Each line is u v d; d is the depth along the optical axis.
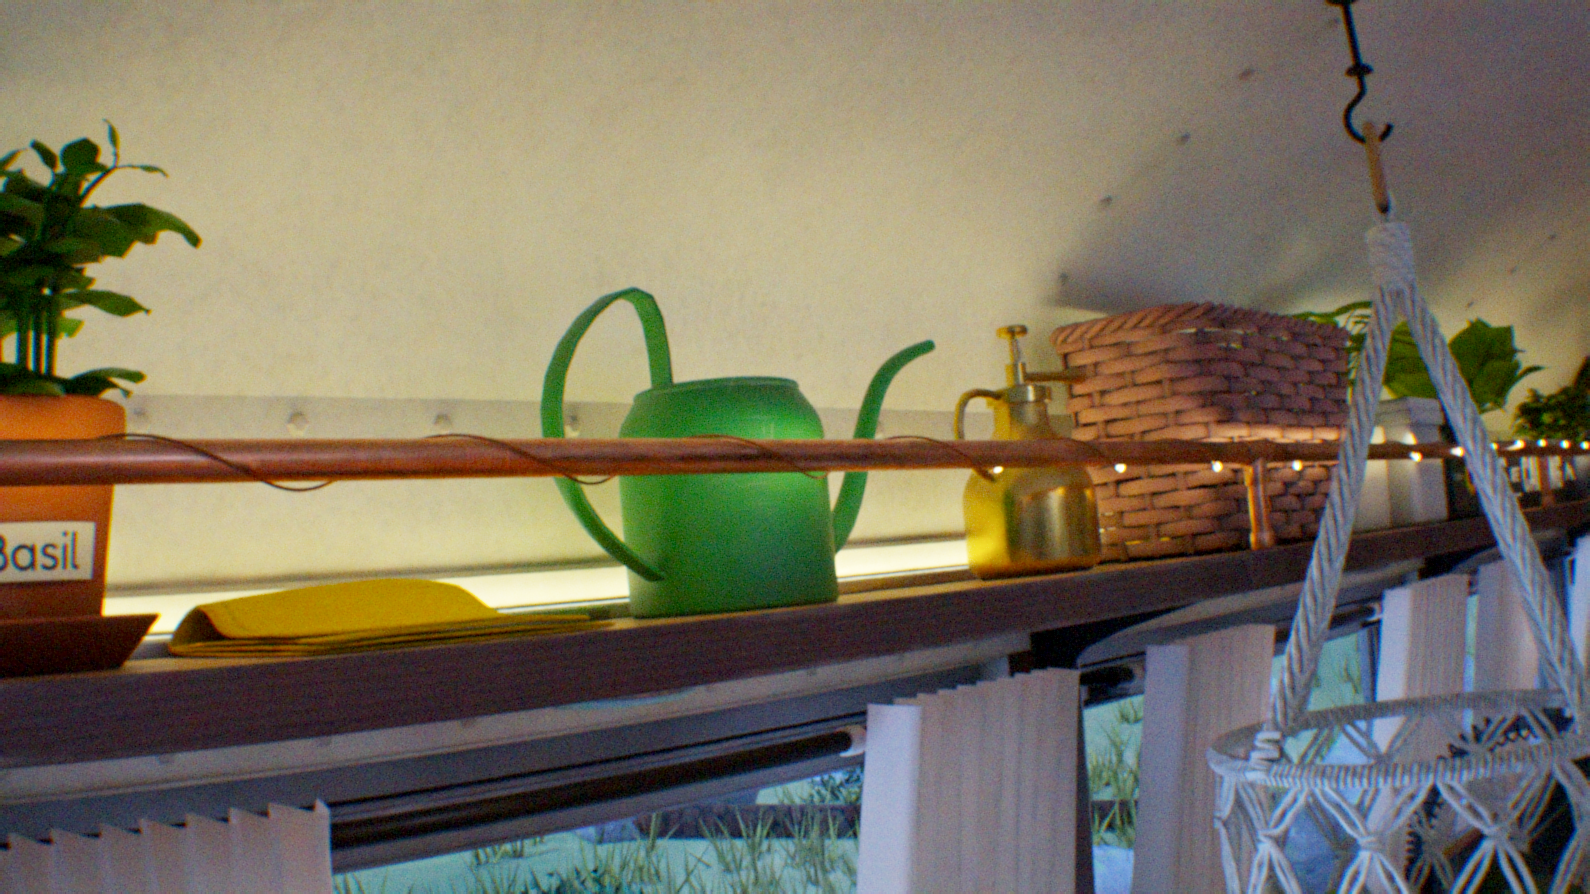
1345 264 1.220
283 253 0.590
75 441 0.369
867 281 0.848
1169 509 0.909
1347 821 0.676
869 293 0.854
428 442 0.455
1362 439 0.755
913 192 0.817
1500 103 1.029
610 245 0.709
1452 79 0.960
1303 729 0.880
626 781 0.670
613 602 0.699
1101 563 0.961
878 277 0.852
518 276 0.681
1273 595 1.241
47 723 0.346
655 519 0.625
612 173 0.679
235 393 0.587
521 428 0.695
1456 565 1.519
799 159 0.744
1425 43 0.890
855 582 0.821
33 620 0.380
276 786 0.599
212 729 0.383
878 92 0.729
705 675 0.519
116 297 0.441
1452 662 1.426
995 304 0.941
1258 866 0.729
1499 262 1.429
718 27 0.635
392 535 0.637
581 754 0.722
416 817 0.588
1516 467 1.525
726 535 0.615
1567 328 1.828
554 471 0.490
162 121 0.515
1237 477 0.913
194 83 0.512
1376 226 0.778
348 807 0.632
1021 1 0.706
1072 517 0.795
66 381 0.424
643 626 0.503
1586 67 0.999
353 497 0.624
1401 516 1.147
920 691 0.913
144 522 0.550
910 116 0.759
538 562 0.693
